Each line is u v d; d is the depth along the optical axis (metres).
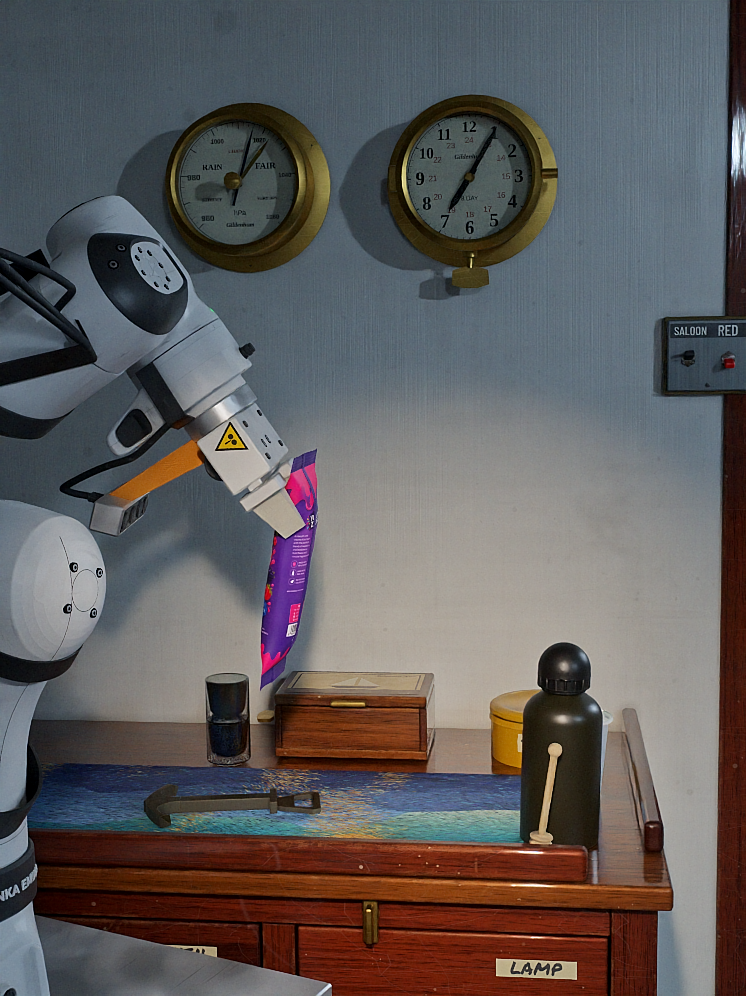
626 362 1.573
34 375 0.996
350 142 1.582
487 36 1.549
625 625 1.609
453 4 1.550
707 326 1.540
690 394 1.560
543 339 1.582
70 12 1.604
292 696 1.519
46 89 1.618
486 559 1.620
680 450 1.578
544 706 1.242
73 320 0.986
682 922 1.643
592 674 1.621
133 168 1.617
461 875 1.189
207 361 1.082
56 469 1.672
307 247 1.603
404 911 1.212
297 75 1.580
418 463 1.617
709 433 1.571
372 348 1.607
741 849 1.618
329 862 1.201
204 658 1.678
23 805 0.945
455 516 1.619
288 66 1.581
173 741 1.606
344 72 1.574
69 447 1.667
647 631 1.607
